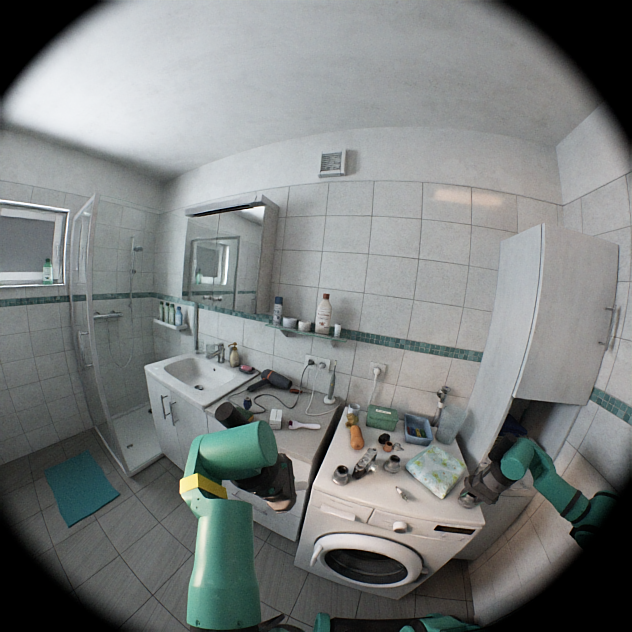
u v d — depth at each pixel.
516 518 0.436
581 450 0.302
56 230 0.923
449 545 0.363
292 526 0.742
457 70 0.396
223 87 0.648
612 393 0.252
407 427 0.833
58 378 0.993
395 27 0.313
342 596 0.498
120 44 0.289
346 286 1.034
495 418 0.558
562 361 0.404
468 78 0.409
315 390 1.159
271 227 1.110
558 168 0.497
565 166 0.450
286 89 0.679
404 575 0.395
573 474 0.292
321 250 1.069
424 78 0.489
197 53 0.439
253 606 0.082
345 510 0.501
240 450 0.221
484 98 0.463
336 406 1.007
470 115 0.585
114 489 0.813
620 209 0.228
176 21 0.280
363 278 0.996
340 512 0.498
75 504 0.581
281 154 1.116
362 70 0.529
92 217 0.705
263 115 0.867
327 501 0.524
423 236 0.857
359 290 1.009
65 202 0.894
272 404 0.972
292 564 0.671
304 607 0.446
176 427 1.017
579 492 0.148
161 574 0.462
